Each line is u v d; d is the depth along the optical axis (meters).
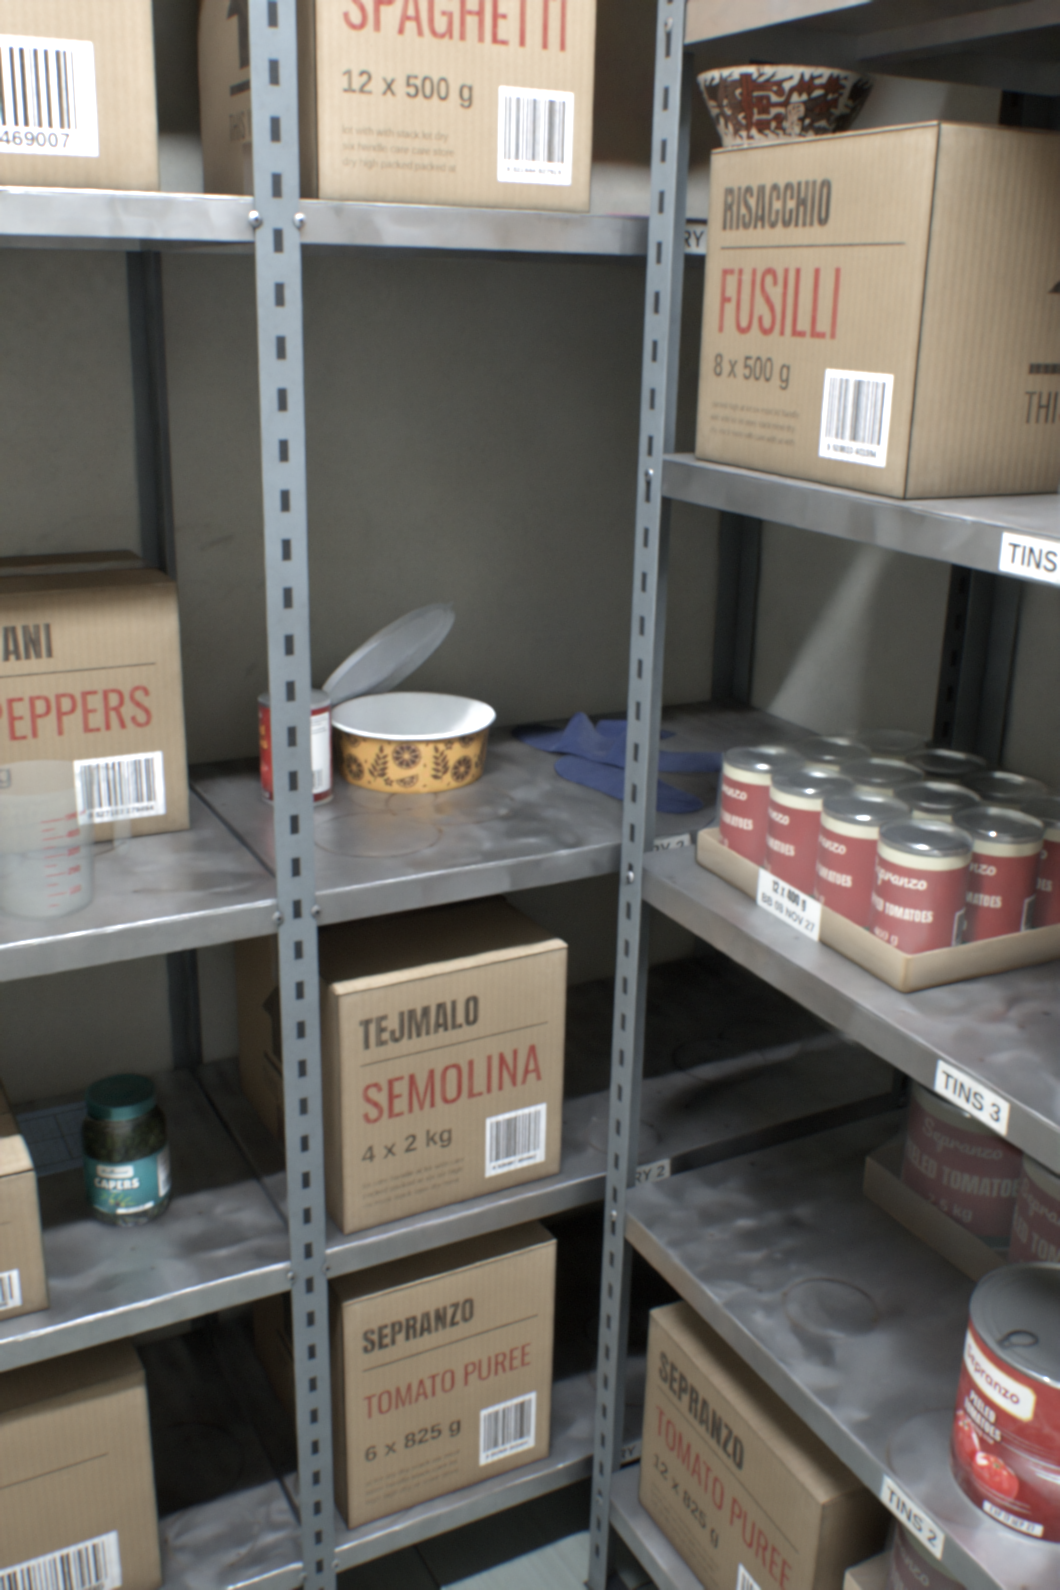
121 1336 1.371
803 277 1.116
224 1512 1.618
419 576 1.760
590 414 1.802
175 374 1.559
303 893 1.320
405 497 1.722
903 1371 1.303
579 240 1.263
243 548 1.650
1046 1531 1.114
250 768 1.669
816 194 1.090
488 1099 1.512
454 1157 1.513
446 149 1.203
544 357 1.751
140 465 1.557
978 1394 1.132
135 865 1.383
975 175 0.991
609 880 2.025
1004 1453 1.120
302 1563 1.557
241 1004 1.681
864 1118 1.762
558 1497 1.859
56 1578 1.451
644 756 1.373
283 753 1.272
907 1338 1.345
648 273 1.263
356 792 1.597
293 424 1.191
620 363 1.801
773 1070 1.813
